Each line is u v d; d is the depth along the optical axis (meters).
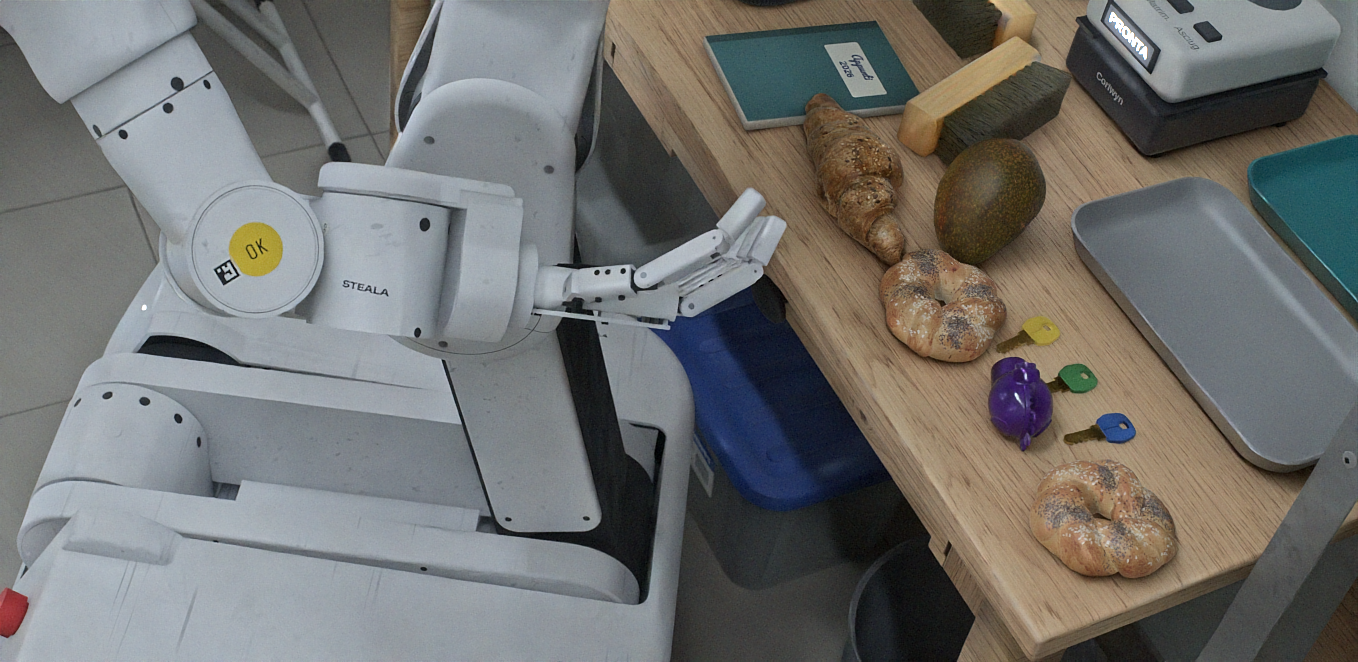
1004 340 1.258
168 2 0.981
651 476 1.688
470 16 1.165
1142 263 1.327
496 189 1.049
